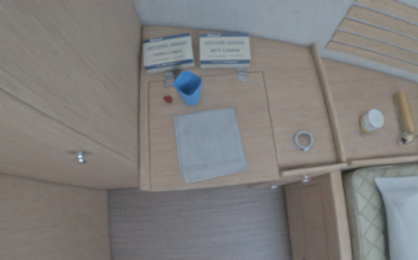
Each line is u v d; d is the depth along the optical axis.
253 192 1.371
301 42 0.753
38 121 0.256
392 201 0.591
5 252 0.537
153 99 0.704
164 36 0.767
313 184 0.897
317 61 0.719
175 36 0.710
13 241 0.581
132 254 1.269
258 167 0.650
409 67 0.710
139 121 0.686
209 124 0.678
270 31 0.733
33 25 0.239
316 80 0.723
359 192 0.667
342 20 0.609
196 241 1.295
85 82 0.382
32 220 0.693
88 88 0.393
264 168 0.650
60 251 0.815
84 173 0.673
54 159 0.456
